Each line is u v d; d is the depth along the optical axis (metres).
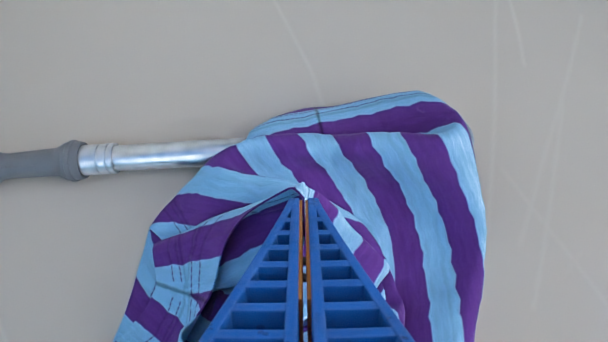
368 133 0.236
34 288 0.246
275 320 0.107
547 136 0.272
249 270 0.124
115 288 0.245
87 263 0.251
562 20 0.306
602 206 0.254
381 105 0.255
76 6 0.323
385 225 0.252
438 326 0.222
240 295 0.112
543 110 0.279
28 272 0.249
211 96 0.288
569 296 0.236
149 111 0.286
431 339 0.221
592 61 0.292
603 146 0.268
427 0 0.313
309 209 0.168
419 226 0.251
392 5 0.312
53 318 0.239
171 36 0.307
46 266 0.251
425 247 0.247
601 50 0.296
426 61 0.294
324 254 0.137
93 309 0.241
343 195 0.254
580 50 0.296
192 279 0.228
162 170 0.271
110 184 0.268
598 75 0.288
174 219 0.246
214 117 0.283
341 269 0.127
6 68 0.305
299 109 0.277
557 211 0.254
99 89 0.294
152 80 0.294
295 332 0.097
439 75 0.289
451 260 0.241
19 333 0.236
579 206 0.255
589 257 0.243
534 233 0.250
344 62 0.295
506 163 0.266
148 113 0.285
